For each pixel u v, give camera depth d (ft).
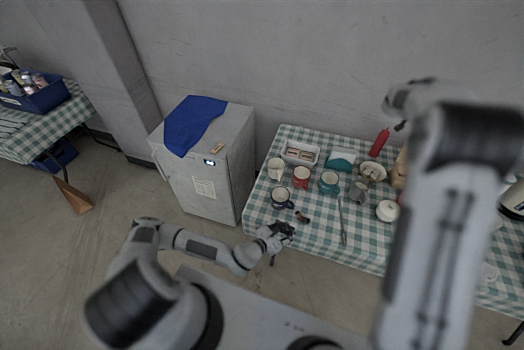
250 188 6.383
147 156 6.819
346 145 4.497
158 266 1.466
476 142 0.781
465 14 2.935
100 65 4.650
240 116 4.549
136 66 5.058
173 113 4.569
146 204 6.397
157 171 7.192
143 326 1.234
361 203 3.492
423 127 0.896
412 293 0.870
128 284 1.223
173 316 1.391
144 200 6.483
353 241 3.206
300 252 5.549
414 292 0.865
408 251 0.904
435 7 2.974
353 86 4.065
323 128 4.936
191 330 1.468
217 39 4.204
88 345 4.343
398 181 3.680
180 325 1.402
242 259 2.221
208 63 4.634
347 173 4.024
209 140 4.076
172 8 4.040
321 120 4.802
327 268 5.309
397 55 3.504
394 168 3.814
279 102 4.795
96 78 4.977
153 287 1.249
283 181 3.894
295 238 3.378
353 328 4.557
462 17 2.964
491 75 3.323
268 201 3.627
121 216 6.144
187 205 5.739
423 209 0.878
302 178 3.911
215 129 4.277
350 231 3.304
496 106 0.816
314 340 1.577
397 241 0.958
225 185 4.420
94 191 6.670
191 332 1.470
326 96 4.366
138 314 1.197
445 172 0.832
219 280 1.968
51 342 4.368
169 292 1.328
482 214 0.790
